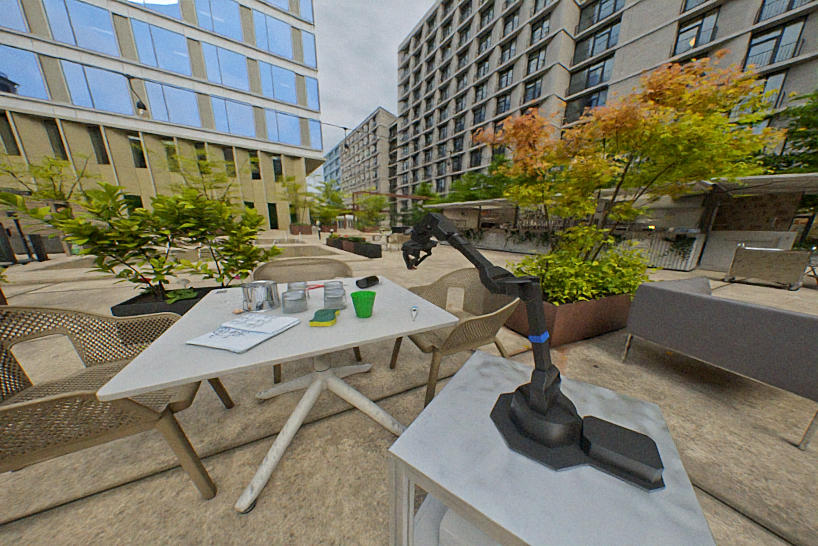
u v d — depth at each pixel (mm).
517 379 704
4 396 709
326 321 720
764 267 3740
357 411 1129
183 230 1828
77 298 2698
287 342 624
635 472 423
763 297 3201
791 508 762
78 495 765
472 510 383
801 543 677
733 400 1244
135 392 444
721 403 1221
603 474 435
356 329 708
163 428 673
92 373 844
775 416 1141
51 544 649
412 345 1761
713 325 1157
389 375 1404
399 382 1343
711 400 1241
